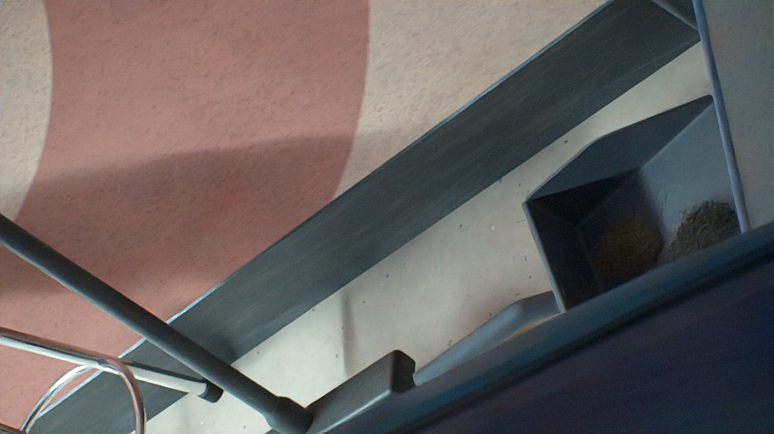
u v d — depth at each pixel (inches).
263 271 87.69
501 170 82.67
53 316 89.61
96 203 83.44
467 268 82.25
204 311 89.79
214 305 89.48
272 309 89.91
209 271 87.67
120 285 88.08
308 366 87.89
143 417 84.14
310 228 85.47
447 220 84.49
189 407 93.70
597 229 76.97
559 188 76.31
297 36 76.19
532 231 75.33
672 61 77.73
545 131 81.11
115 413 95.96
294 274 88.00
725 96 21.66
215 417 91.77
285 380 88.78
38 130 79.56
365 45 76.82
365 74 78.14
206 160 81.67
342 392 78.04
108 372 93.18
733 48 21.86
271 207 84.37
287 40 76.33
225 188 83.18
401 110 79.96
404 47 77.05
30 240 72.95
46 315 89.52
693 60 76.85
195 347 76.29
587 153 75.36
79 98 78.21
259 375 90.44
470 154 82.19
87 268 86.95
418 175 83.07
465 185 83.58
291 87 78.47
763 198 20.65
